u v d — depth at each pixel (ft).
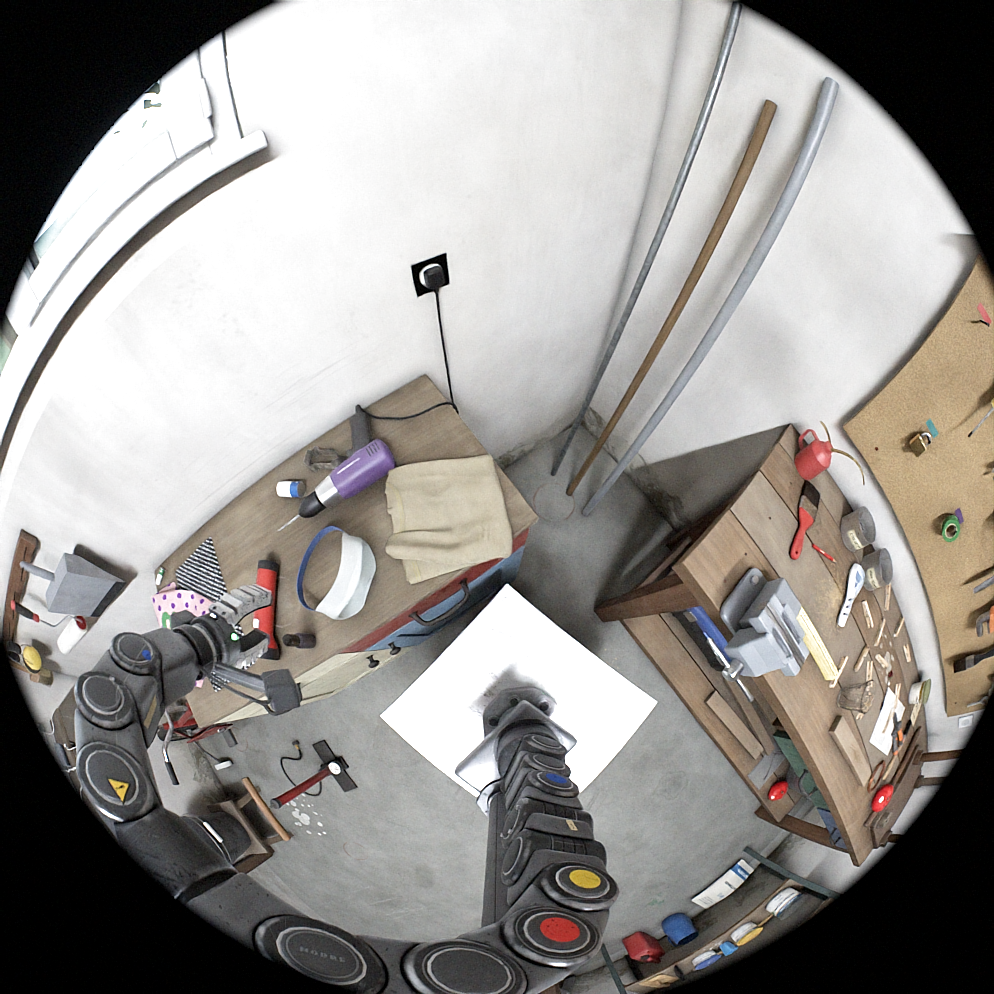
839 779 0.847
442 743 1.828
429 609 2.343
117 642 0.276
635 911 1.743
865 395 1.418
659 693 3.723
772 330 1.960
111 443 0.948
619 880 2.232
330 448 2.244
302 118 0.607
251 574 1.823
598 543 4.663
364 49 0.408
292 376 1.766
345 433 2.298
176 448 1.405
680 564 1.763
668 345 3.086
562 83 0.944
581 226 2.140
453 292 2.076
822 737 1.105
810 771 1.064
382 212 1.307
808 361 1.794
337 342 1.817
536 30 0.532
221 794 2.291
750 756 2.582
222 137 0.484
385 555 1.933
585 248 2.381
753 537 1.793
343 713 3.527
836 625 1.475
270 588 1.694
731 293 1.786
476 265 1.988
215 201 0.670
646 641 3.417
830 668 1.256
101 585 1.064
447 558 1.849
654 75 0.911
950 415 0.646
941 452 0.800
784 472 2.005
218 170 0.517
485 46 0.601
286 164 0.769
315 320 1.591
